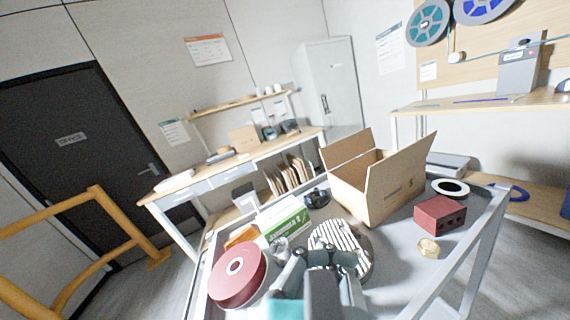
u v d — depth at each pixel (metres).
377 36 1.548
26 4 0.975
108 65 1.268
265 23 1.744
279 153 2.185
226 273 0.308
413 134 1.649
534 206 0.836
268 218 0.392
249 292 0.280
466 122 1.210
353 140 0.474
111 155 1.408
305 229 0.405
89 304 1.294
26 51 1.033
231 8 1.570
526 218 0.810
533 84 0.772
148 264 1.552
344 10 1.748
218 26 1.558
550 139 0.867
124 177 1.487
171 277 1.348
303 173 1.778
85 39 1.169
